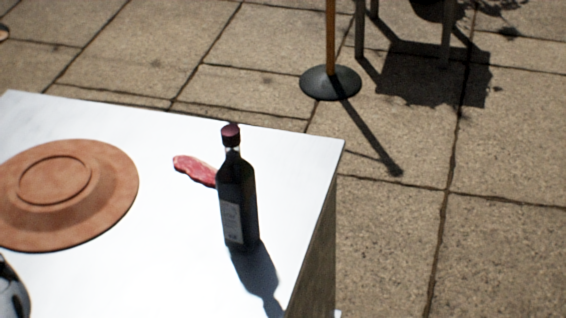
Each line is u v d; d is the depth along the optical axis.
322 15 3.690
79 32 3.539
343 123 2.988
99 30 3.556
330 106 3.078
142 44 3.454
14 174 1.182
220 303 1.023
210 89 3.166
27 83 3.188
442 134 2.942
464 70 3.315
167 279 1.055
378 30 3.579
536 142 2.910
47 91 3.139
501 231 2.519
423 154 2.841
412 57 3.392
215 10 3.719
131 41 3.475
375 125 2.981
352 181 2.712
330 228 1.365
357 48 3.338
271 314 1.010
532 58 3.405
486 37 3.546
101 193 1.166
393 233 2.506
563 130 2.974
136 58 3.356
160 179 1.226
